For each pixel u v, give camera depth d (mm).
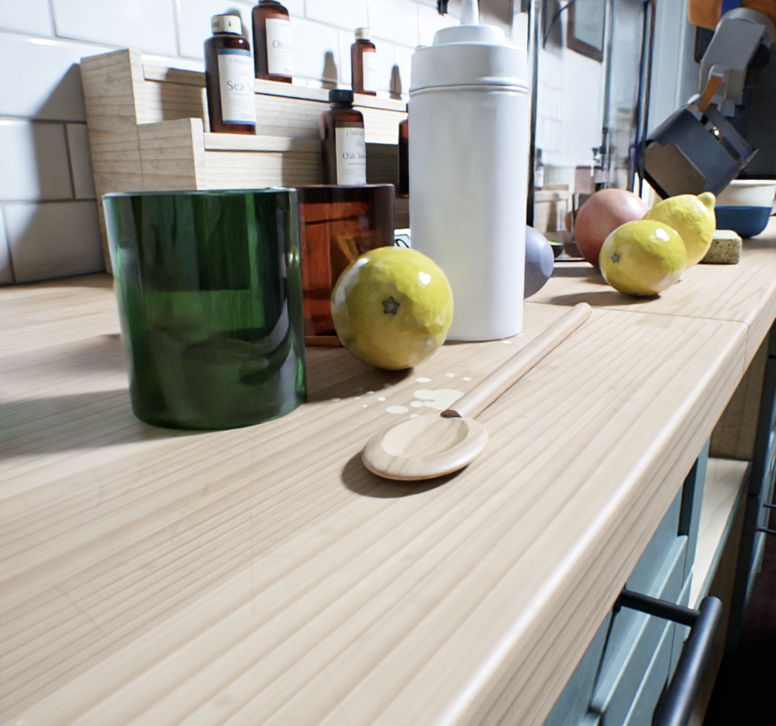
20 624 147
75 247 702
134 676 131
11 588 160
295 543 179
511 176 375
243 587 160
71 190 691
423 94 369
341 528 187
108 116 666
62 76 664
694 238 582
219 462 232
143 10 728
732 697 1330
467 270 382
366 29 959
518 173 379
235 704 124
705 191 842
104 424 270
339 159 712
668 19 2737
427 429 242
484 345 388
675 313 470
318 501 203
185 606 153
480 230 376
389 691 127
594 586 188
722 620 1288
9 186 637
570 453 235
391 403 291
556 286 592
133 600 155
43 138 658
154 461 233
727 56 833
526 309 491
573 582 169
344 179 718
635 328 426
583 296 541
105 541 181
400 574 165
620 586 217
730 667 1413
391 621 147
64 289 624
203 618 149
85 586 161
